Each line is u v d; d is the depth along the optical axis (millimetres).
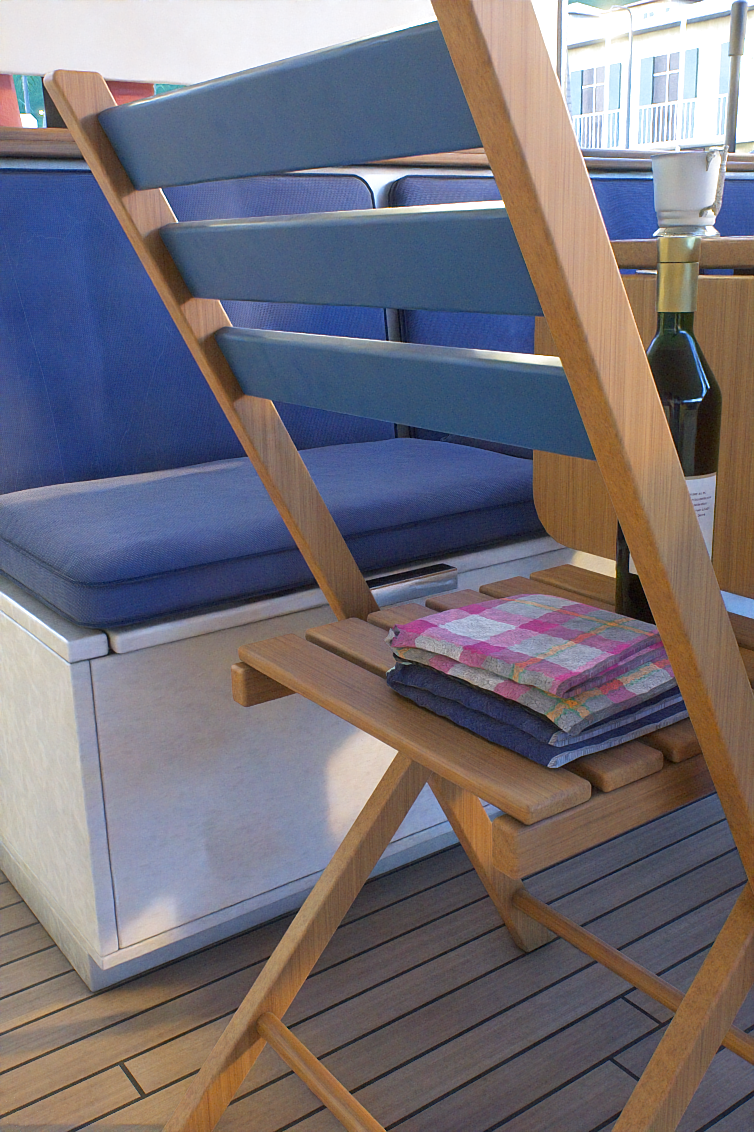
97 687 1048
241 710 1148
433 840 1406
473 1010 1122
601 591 987
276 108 588
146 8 1616
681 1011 736
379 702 761
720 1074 1028
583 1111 989
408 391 671
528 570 1348
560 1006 1125
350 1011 1126
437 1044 1077
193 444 1521
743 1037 953
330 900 994
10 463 1386
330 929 1001
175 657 1090
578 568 1058
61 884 1181
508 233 512
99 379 1439
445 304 585
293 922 998
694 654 594
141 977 1188
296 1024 1110
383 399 701
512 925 1188
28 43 1533
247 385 847
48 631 1061
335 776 1239
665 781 685
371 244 602
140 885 1121
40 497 1294
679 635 590
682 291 821
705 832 1445
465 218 529
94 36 1582
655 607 591
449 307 584
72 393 1417
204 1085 961
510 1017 1111
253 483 1306
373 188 1704
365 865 1010
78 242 1414
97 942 1111
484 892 1325
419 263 579
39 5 1531
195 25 1663
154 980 1181
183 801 1130
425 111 502
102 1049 1081
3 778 1303
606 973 1174
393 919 1277
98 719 1056
